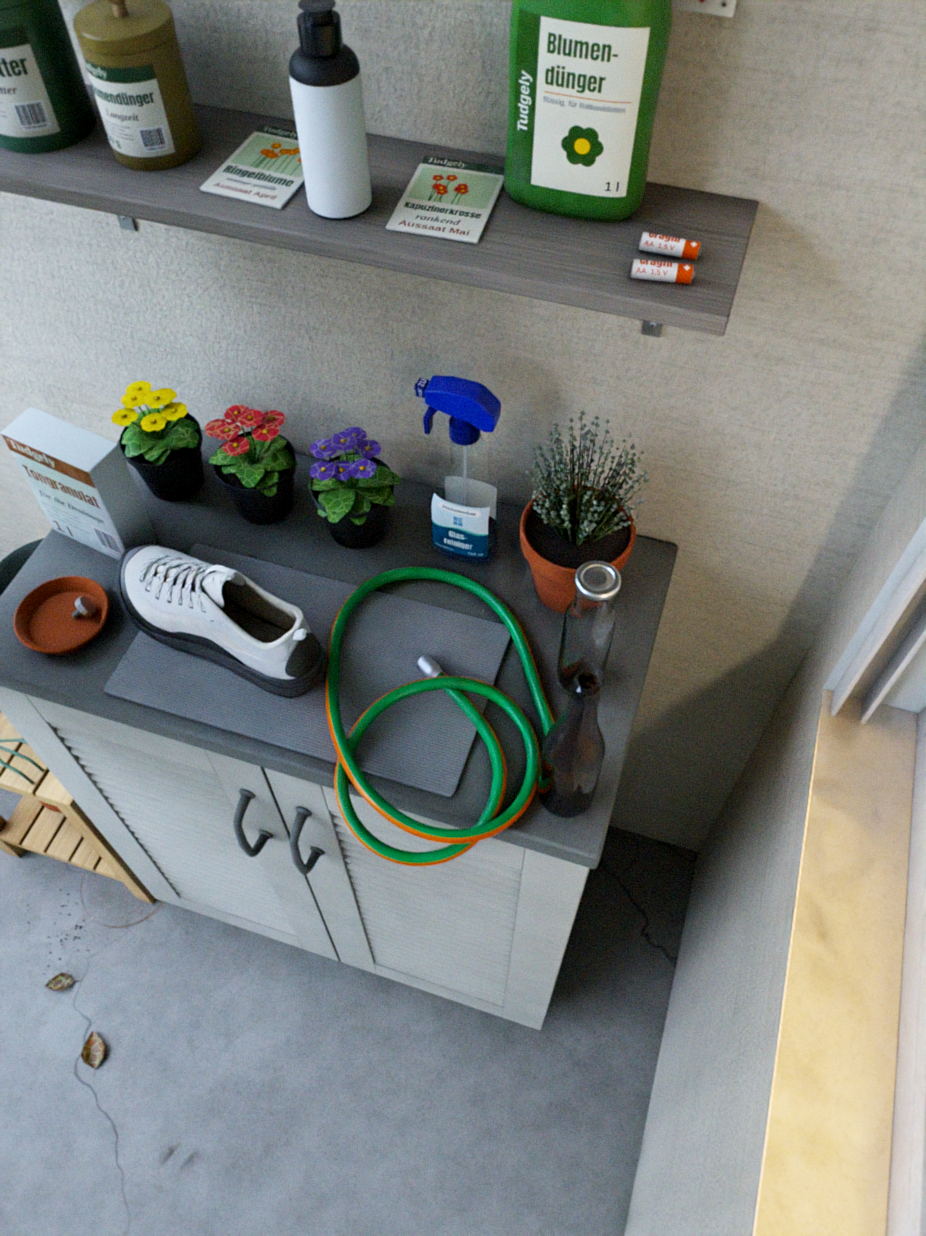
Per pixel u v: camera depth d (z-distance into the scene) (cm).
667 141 80.9
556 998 174.1
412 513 122.5
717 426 103.4
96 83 79.8
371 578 114.3
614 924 181.8
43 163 85.8
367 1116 163.1
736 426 102.6
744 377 97.3
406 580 116.3
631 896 184.9
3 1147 160.5
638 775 172.5
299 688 104.3
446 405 98.7
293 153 86.1
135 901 184.5
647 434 107.5
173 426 120.0
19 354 131.9
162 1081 166.3
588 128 73.6
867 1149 85.3
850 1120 86.6
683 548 120.6
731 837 152.1
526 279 76.1
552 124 74.3
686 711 150.5
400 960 159.8
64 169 85.2
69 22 89.6
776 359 94.4
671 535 119.4
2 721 154.0
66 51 83.2
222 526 121.3
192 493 124.1
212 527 121.3
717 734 153.0
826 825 102.9
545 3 67.8
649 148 77.2
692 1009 145.3
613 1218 154.5
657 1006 173.3
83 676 108.5
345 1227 153.9
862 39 70.5
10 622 112.9
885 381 92.5
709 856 171.9
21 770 149.0
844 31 70.4
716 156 80.6
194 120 85.2
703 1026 131.9
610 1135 161.4
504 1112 163.4
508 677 108.4
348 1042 169.9
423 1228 153.8
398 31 80.7
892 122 74.2
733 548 117.8
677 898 184.7
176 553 111.8
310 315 109.2
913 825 102.2
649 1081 166.1
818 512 108.7
